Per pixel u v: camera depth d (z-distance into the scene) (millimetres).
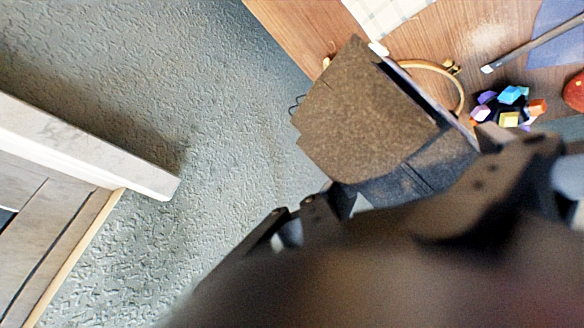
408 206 71
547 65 289
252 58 397
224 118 345
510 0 246
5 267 245
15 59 204
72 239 278
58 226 276
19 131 181
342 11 298
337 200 124
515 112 297
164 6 301
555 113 345
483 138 99
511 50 287
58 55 224
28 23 212
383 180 130
